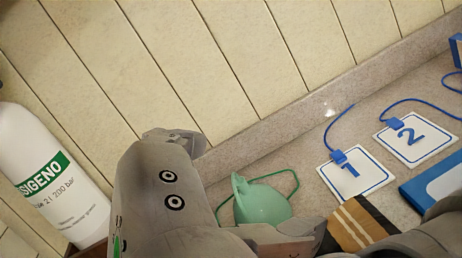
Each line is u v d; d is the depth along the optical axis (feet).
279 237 0.522
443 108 1.668
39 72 1.831
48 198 1.635
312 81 2.098
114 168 2.137
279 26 1.933
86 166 2.103
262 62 2.004
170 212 0.420
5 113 1.523
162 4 1.793
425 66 2.068
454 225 0.375
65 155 1.736
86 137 2.027
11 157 1.523
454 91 1.725
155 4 1.787
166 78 1.959
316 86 2.115
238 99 2.075
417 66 2.099
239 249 0.349
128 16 1.791
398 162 1.542
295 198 1.719
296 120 2.123
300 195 1.718
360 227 1.308
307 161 1.920
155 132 0.722
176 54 1.912
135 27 1.819
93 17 1.763
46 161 1.616
